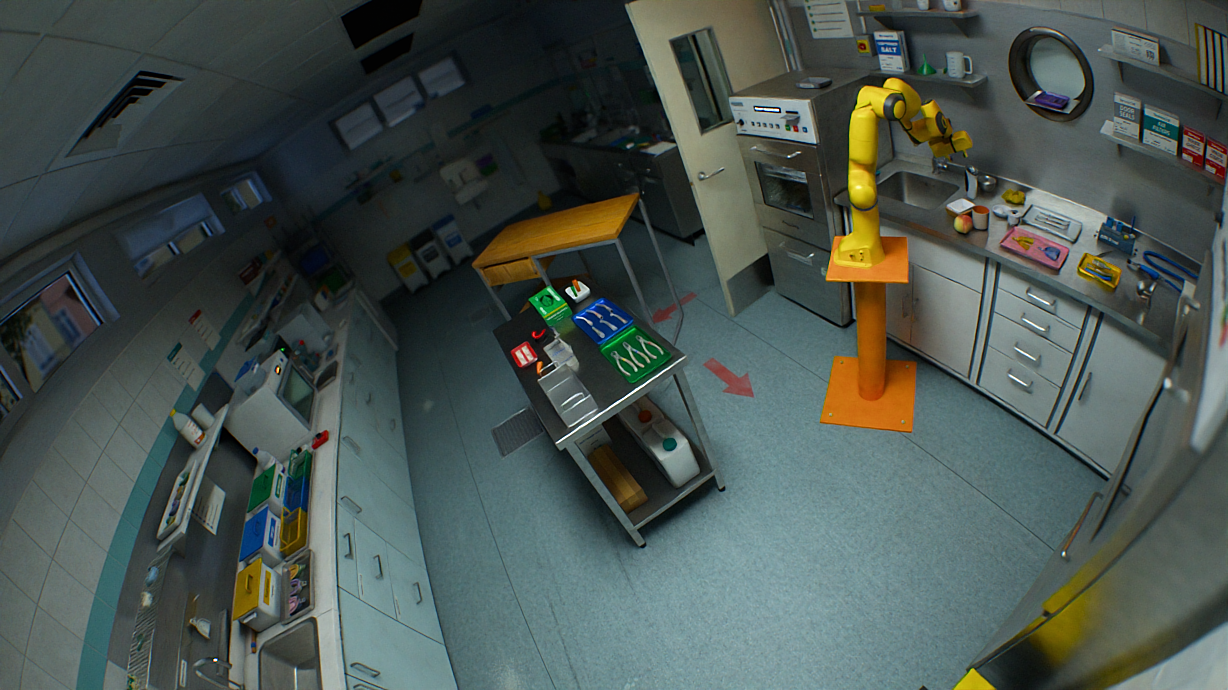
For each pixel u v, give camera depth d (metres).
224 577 1.413
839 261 1.772
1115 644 0.405
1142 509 0.350
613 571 2.065
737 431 2.414
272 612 1.300
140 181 1.661
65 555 0.638
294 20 1.429
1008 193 1.552
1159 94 0.618
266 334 2.453
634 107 4.311
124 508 1.041
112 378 1.252
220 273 2.692
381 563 1.906
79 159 0.802
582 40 4.173
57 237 0.995
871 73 1.781
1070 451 1.429
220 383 2.166
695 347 3.038
